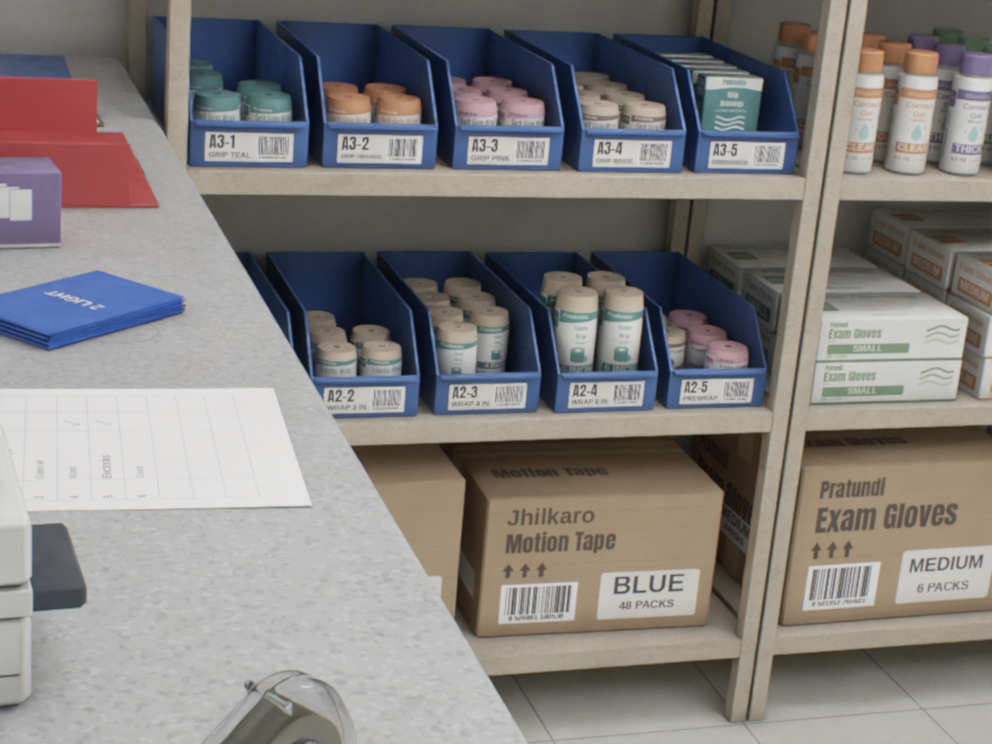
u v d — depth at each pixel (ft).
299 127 7.457
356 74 8.686
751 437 9.308
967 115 8.401
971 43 8.872
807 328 8.408
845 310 8.698
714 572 9.610
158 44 8.188
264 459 3.956
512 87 8.354
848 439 9.214
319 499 3.777
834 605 9.111
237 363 4.547
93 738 2.821
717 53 8.967
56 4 8.474
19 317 4.614
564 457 9.019
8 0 8.407
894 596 9.209
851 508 8.947
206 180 7.369
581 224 9.616
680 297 9.462
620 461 9.029
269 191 7.460
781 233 9.980
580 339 8.262
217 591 3.336
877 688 9.507
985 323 8.838
